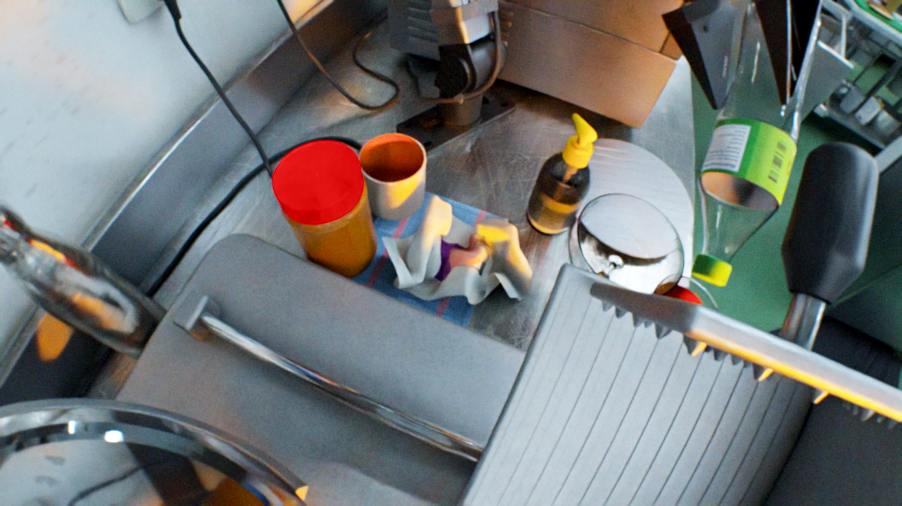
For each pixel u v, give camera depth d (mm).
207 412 310
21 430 162
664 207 529
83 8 263
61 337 337
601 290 162
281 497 234
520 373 198
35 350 305
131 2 301
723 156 247
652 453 186
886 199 1068
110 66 319
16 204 269
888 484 106
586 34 507
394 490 294
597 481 189
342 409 324
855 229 102
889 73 1886
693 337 82
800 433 172
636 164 567
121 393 307
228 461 246
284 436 308
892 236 1007
